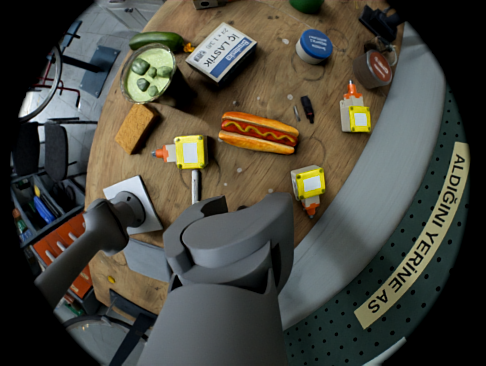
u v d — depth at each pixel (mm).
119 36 838
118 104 288
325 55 224
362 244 221
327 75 275
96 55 860
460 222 57
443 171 100
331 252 282
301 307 256
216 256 74
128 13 525
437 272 64
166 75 174
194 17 232
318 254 313
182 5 217
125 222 296
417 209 132
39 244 460
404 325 64
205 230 92
